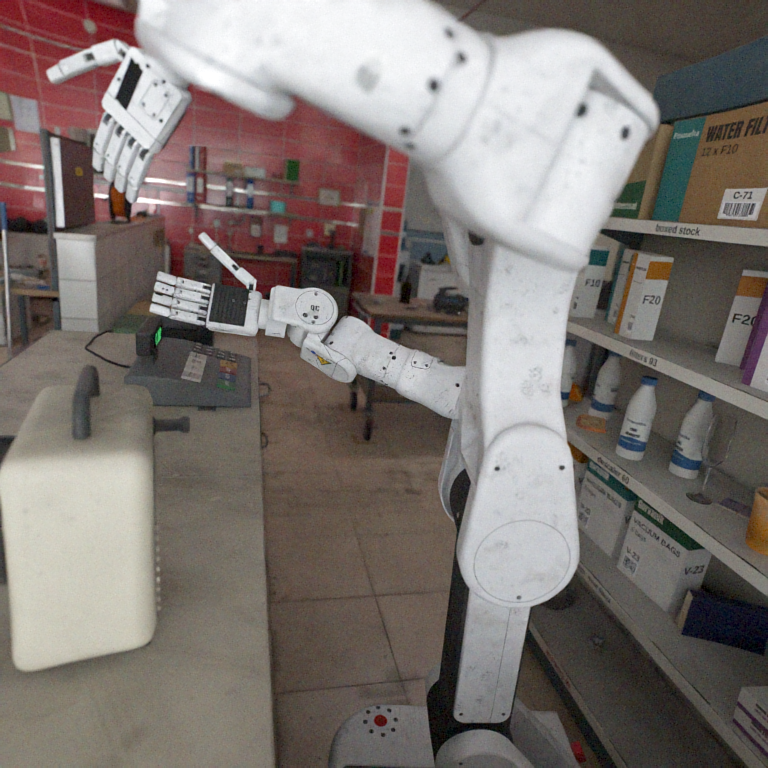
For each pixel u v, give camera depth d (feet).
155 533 1.854
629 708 5.127
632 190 4.864
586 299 5.859
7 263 8.822
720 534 3.863
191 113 19.897
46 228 19.605
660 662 4.234
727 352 4.397
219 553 2.561
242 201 21.270
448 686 2.859
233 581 2.390
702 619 4.392
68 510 1.638
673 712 5.160
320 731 5.103
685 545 4.511
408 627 6.530
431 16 1.051
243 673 1.936
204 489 3.085
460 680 2.716
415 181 22.545
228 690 1.862
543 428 2.135
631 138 1.323
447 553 8.042
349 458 10.640
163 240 15.021
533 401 2.234
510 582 2.330
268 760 1.647
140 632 1.873
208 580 2.377
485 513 2.219
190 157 19.826
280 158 21.088
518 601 2.363
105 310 9.915
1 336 14.610
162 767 1.601
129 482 1.683
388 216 17.904
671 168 4.431
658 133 4.566
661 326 5.740
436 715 3.006
